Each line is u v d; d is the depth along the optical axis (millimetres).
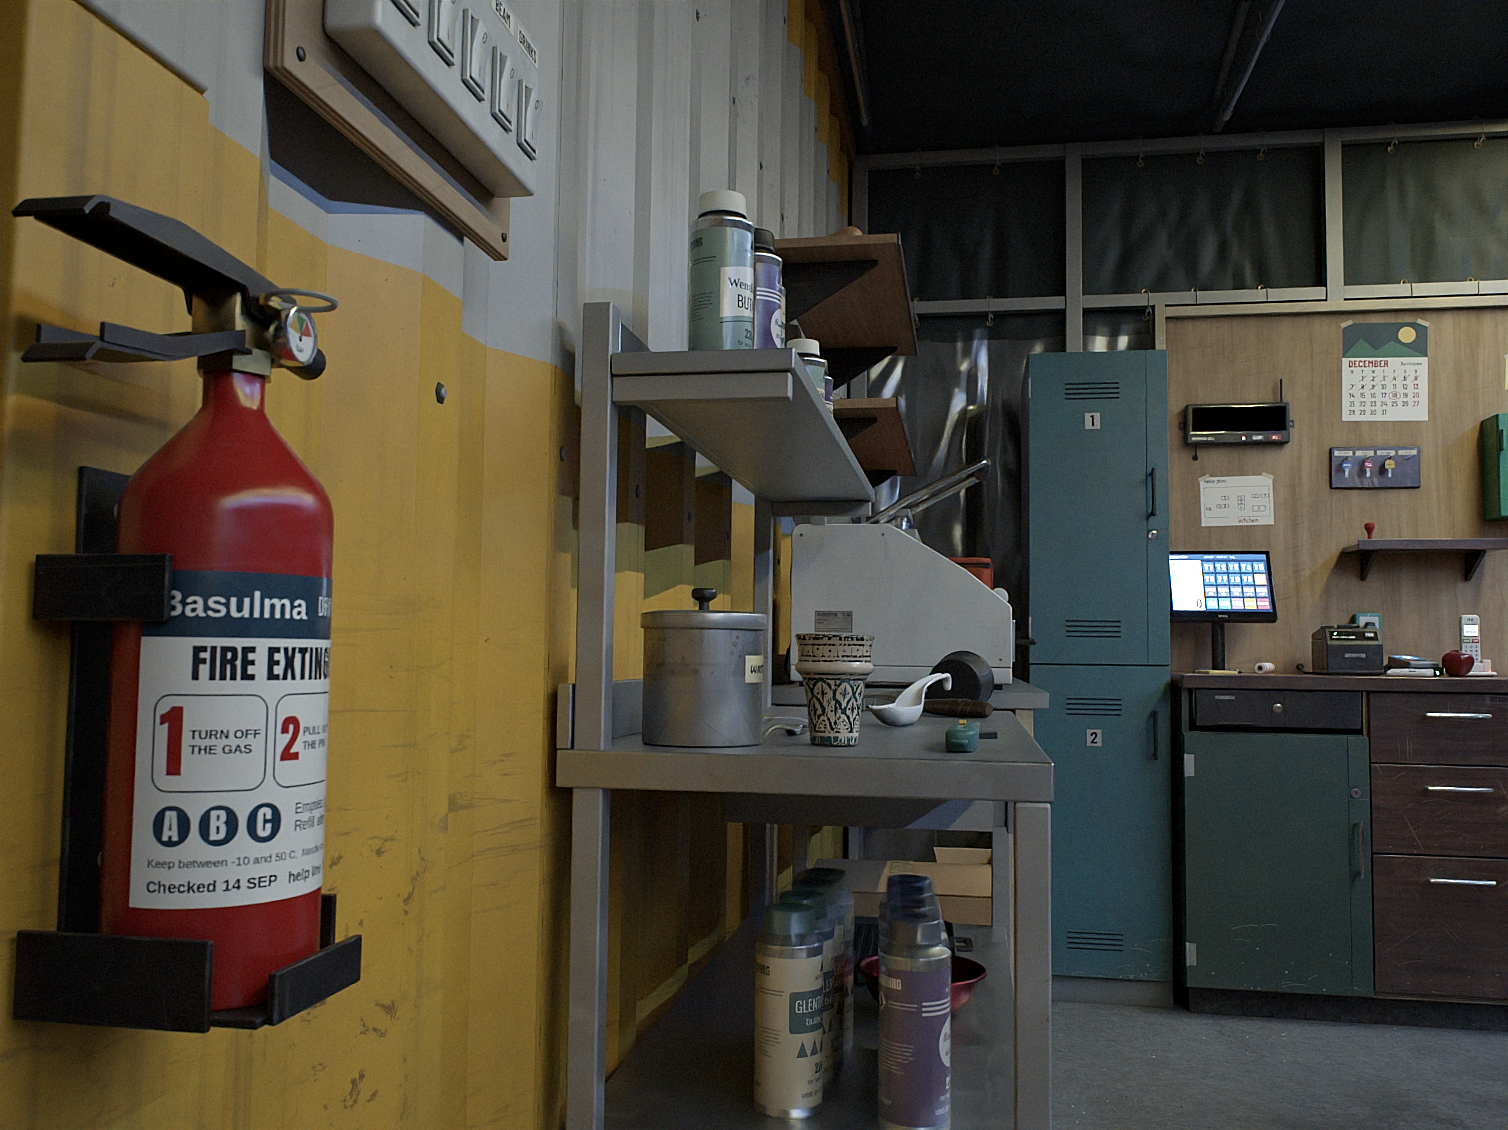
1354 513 3709
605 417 1152
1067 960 3352
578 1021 1118
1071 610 3411
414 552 871
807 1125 1151
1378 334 3731
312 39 708
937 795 1073
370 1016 831
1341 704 3185
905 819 1630
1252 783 3216
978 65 3708
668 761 1116
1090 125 3989
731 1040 1401
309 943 508
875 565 2246
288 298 542
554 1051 1166
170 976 462
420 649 881
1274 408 3735
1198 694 3247
